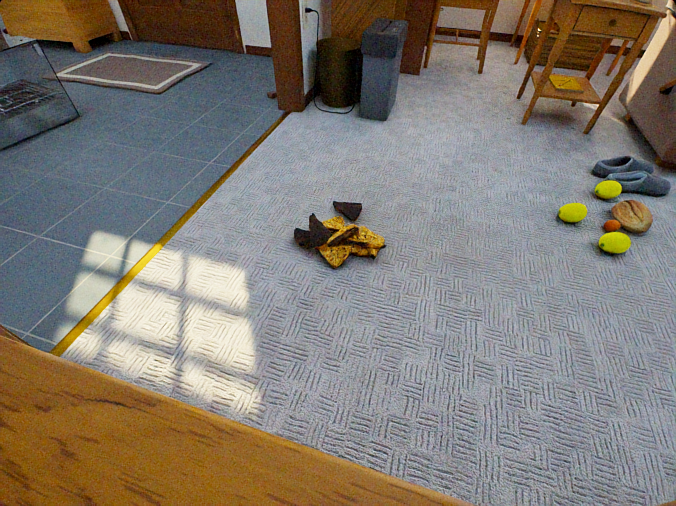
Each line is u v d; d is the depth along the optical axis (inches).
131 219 45.64
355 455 26.55
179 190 50.44
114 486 3.05
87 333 33.49
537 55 71.06
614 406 29.55
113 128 63.81
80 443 3.29
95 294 36.83
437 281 39.21
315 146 60.42
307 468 3.19
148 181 51.92
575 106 76.24
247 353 32.43
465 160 58.30
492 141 63.43
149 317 34.96
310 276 39.33
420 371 31.54
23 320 34.34
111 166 54.65
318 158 57.57
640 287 39.20
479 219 47.23
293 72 64.28
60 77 80.77
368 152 59.35
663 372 31.85
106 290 37.24
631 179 53.69
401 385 30.57
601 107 62.44
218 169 54.61
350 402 29.43
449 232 45.18
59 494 2.99
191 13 93.86
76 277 38.43
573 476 25.78
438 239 44.17
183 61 90.47
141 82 79.50
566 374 31.56
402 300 37.22
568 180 54.75
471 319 35.66
